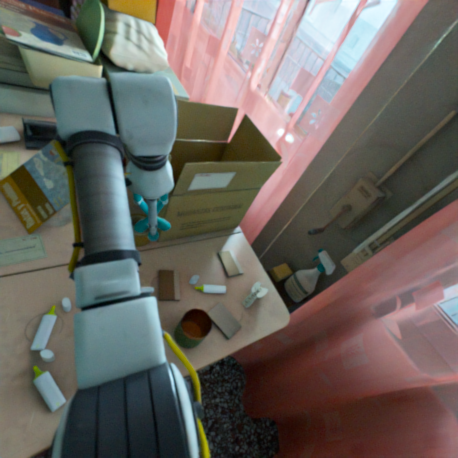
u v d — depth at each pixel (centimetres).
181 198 74.7
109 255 25.6
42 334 59.4
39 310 63.3
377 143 83.2
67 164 28.4
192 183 70.4
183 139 90.1
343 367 80.3
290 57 116.4
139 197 51.5
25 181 77.2
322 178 101.7
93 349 21.8
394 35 61.2
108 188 27.8
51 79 90.3
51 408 53.1
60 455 17.5
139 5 99.7
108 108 29.3
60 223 78.6
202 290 82.2
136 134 32.7
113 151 29.8
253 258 100.0
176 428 19.1
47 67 87.0
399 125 77.6
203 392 133.5
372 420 87.9
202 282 85.2
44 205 74.4
